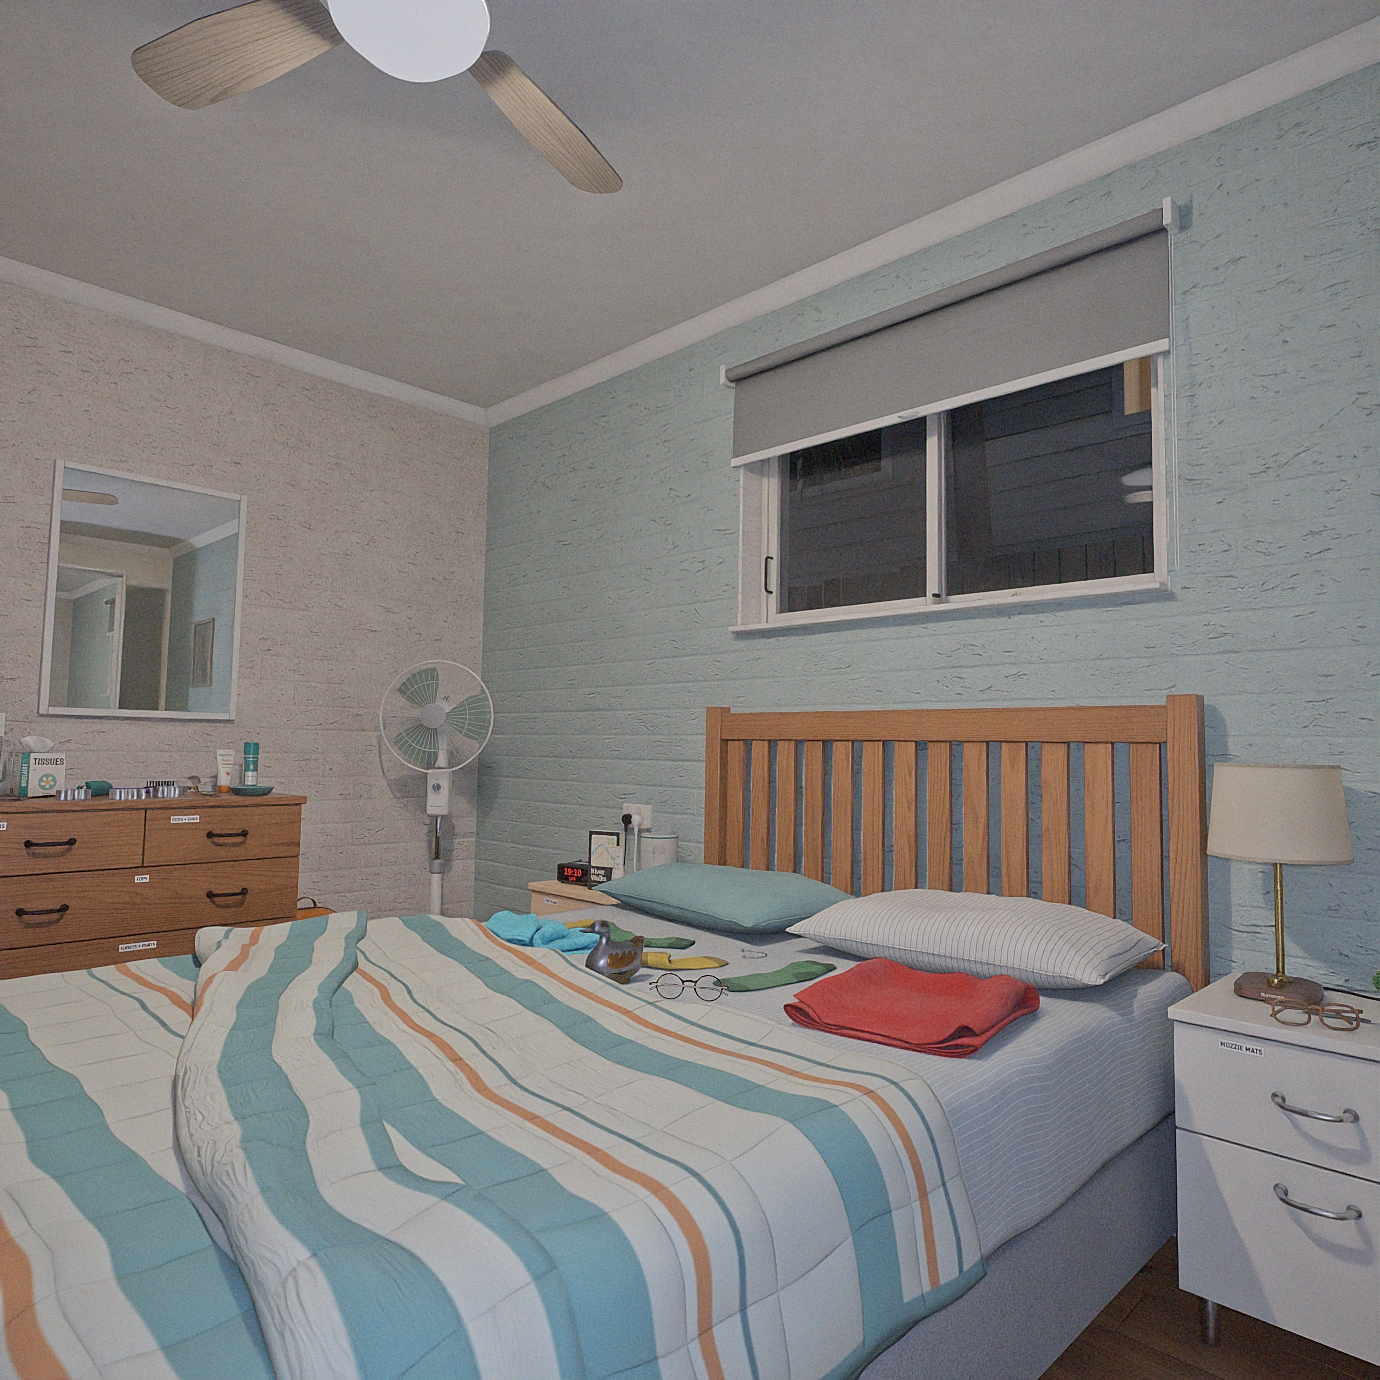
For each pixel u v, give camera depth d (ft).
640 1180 2.759
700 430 10.059
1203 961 6.098
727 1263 2.632
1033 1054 4.393
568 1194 2.693
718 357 9.939
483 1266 2.224
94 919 8.217
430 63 4.721
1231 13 5.777
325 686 11.245
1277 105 6.310
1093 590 6.814
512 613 12.366
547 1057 3.923
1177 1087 5.218
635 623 10.613
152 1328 2.139
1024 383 7.376
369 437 11.769
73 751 9.385
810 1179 2.998
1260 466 6.246
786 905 6.932
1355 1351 4.584
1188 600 6.509
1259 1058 4.948
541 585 11.943
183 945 8.718
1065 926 5.670
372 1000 4.749
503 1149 3.025
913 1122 3.446
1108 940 5.649
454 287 9.415
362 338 10.641
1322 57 6.028
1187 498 6.562
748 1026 4.258
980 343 7.700
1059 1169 4.392
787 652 9.019
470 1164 2.912
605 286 9.340
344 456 11.526
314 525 11.224
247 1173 2.546
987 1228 3.889
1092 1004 5.191
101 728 9.560
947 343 7.924
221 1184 2.589
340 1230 2.380
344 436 11.542
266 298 9.719
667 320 10.059
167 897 8.636
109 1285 2.297
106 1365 1.996
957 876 7.616
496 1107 3.375
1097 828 6.659
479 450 12.931
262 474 10.808
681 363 10.343
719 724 9.263
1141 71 6.279
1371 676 5.743
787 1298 2.763
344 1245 2.245
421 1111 3.327
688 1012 4.479
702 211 8.006
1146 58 6.162
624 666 10.703
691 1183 2.768
